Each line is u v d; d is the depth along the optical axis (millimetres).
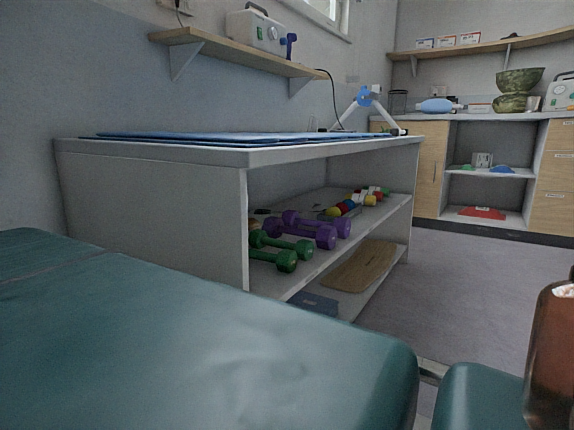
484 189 2974
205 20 1154
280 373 252
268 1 1436
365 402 227
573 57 2562
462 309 1535
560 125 2179
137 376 248
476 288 1740
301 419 213
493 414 221
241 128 1386
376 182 2026
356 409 221
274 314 330
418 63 3041
